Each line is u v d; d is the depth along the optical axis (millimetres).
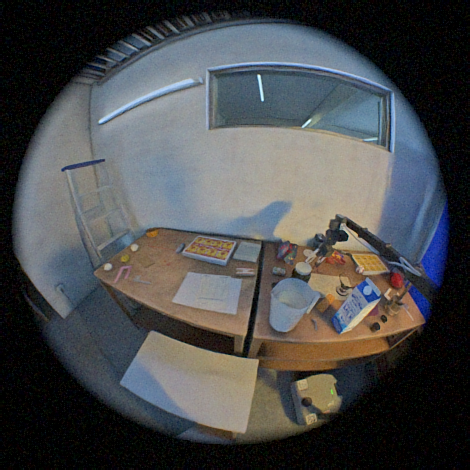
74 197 768
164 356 529
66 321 811
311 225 966
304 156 782
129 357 760
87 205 1241
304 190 876
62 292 884
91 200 1286
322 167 778
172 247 1019
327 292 614
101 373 539
